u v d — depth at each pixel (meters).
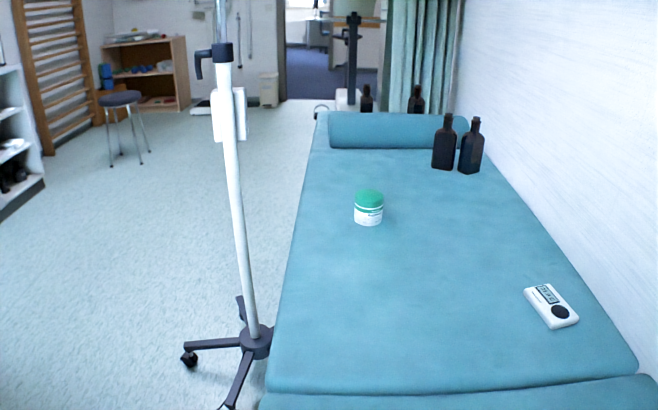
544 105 0.948
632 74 0.593
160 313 1.426
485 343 0.565
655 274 0.538
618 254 0.644
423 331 0.593
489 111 1.356
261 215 2.105
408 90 1.762
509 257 0.764
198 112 3.824
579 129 0.787
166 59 4.028
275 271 1.687
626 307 0.606
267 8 3.773
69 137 3.263
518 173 1.120
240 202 0.929
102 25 3.609
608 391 0.453
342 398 0.483
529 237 0.829
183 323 1.388
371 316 0.624
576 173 0.804
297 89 4.853
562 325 0.577
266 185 2.426
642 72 0.565
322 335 0.587
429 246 0.801
